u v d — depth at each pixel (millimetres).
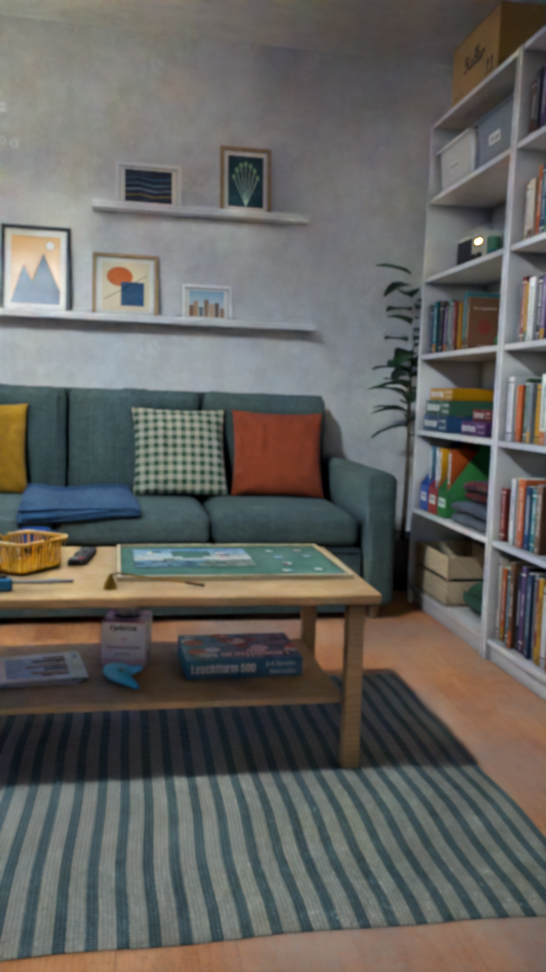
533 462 2847
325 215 4051
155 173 3879
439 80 4078
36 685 2012
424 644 3053
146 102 3856
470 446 3427
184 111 3888
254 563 2184
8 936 1363
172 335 3984
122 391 3781
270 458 3719
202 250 3967
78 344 3914
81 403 3733
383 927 1422
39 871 1542
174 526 3183
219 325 3919
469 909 1474
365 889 1515
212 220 3961
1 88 3745
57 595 1822
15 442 3570
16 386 3704
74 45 3779
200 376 4028
